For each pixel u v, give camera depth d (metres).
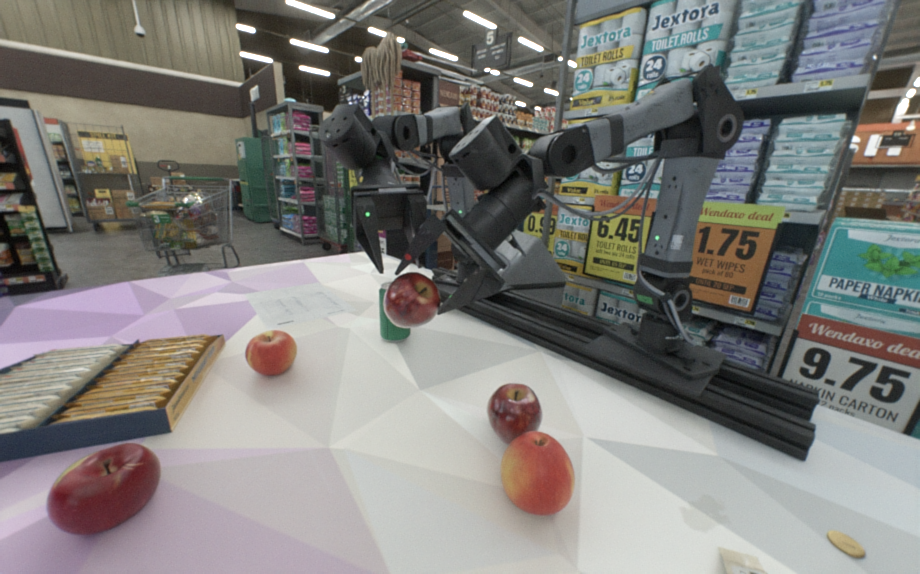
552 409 0.535
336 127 0.475
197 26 8.143
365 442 0.455
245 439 0.452
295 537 0.333
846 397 1.086
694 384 0.534
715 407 0.513
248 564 0.309
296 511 0.359
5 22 6.389
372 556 0.319
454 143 0.775
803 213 1.254
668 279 0.561
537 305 0.869
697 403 0.536
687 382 0.538
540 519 0.360
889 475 0.434
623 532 0.350
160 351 0.591
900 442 0.492
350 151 0.485
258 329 0.765
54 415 0.435
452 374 0.619
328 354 0.671
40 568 0.300
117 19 7.289
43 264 2.758
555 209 2.211
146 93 7.782
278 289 1.027
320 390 0.560
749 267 1.358
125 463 0.342
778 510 0.381
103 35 7.214
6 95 6.555
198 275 1.132
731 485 0.410
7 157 2.607
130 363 0.560
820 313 1.142
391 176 0.528
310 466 0.415
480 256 0.426
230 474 0.400
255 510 0.358
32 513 0.347
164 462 0.412
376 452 0.439
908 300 1.003
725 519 0.368
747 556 0.322
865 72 1.167
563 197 1.950
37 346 0.660
